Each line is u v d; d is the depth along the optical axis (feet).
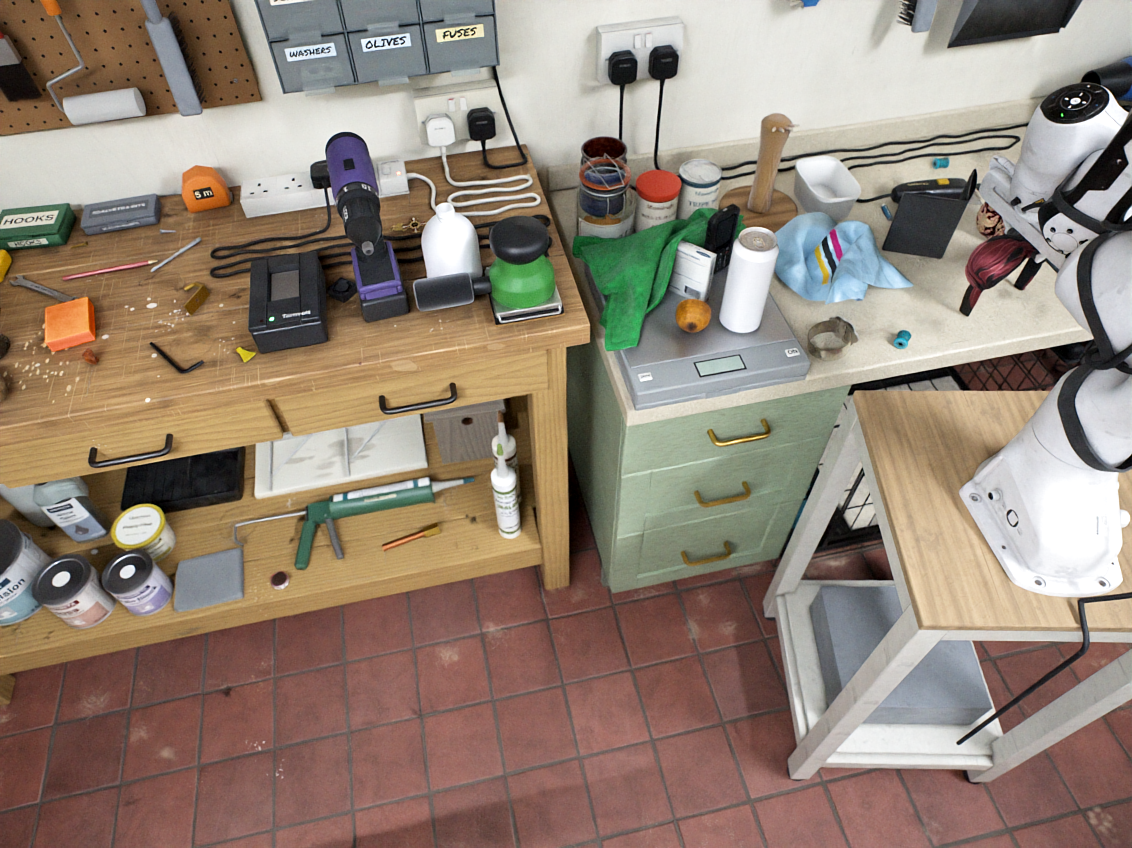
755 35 4.592
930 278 4.476
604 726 5.423
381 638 5.860
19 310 3.892
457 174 4.541
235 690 5.631
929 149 5.292
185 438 3.820
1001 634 3.232
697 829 5.005
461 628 5.897
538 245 3.506
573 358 5.408
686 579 6.119
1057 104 3.171
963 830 4.974
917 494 3.549
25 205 4.410
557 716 5.473
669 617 5.921
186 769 5.301
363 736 5.411
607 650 5.767
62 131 4.140
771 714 5.454
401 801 5.147
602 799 5.129
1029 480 3.221
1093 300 2.721
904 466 3.647
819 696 5.036
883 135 5.305
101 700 5.604
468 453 5.960
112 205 4.310
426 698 5.569
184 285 3.982
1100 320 2.726
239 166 4.516
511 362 3.915
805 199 4.833
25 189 4.339
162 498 5.783
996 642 5.745
